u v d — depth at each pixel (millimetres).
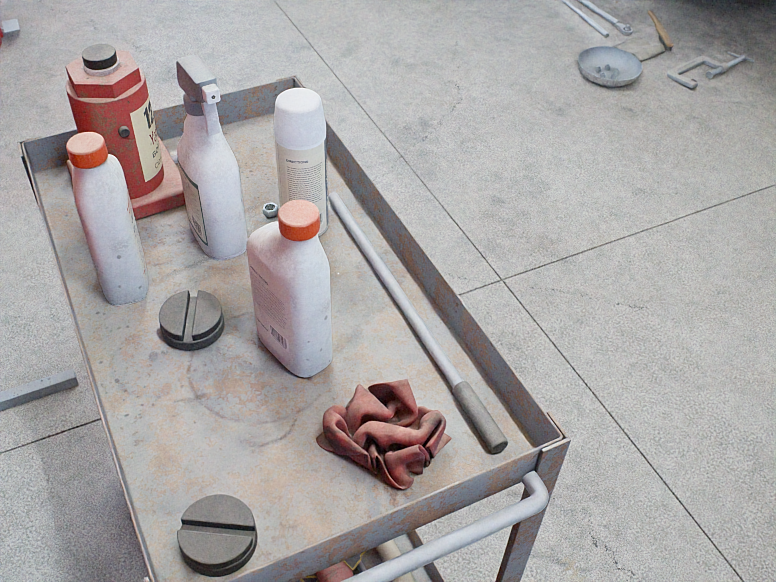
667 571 1611
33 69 2817
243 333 985
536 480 827
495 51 2978
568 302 2115
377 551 1444
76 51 2905
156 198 1111
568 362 1981
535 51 2987
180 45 2947
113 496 1691
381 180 2438
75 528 1638
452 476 857
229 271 1057
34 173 1181
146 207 1109
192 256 1074
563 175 2481
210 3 3174
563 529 1670
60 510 1665
